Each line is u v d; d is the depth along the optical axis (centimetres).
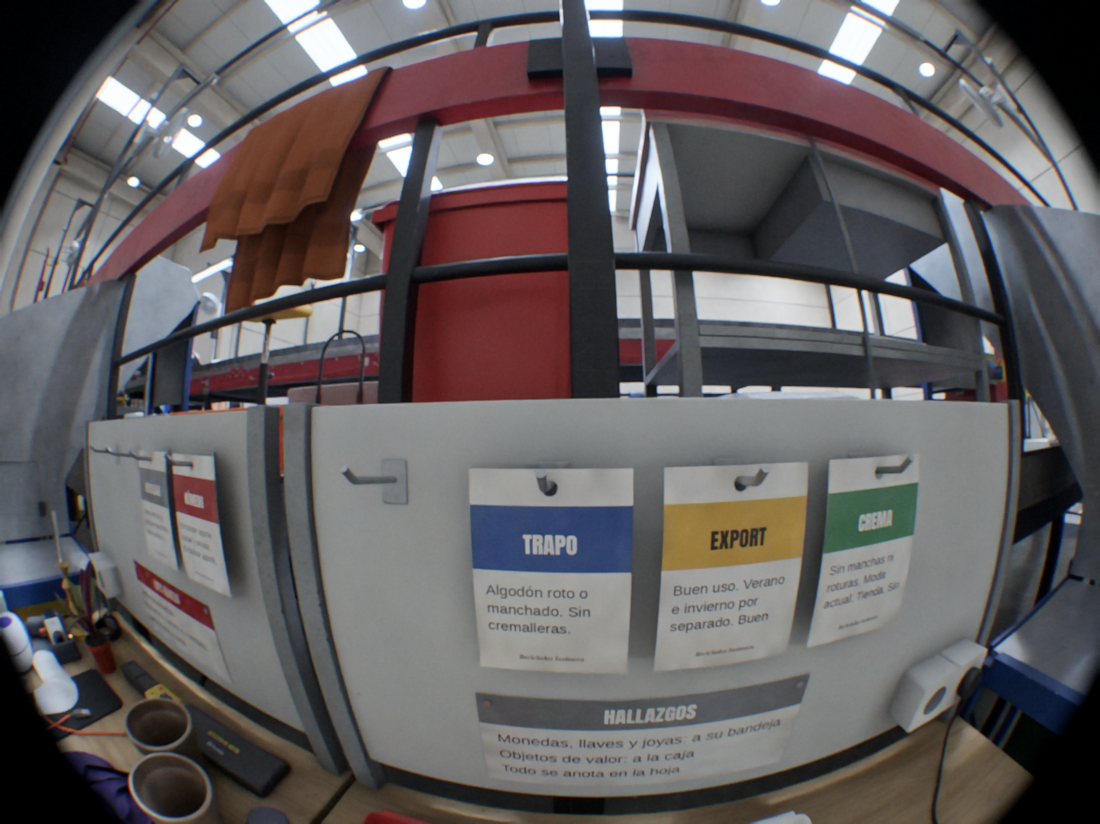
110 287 60.2
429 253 60.2
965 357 46.6
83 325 50.1
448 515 28.5
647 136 58.5
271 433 30.9
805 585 25.7
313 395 107.7
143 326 81.5
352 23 402.0
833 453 25.9
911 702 20.1
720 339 52.2
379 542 29.0
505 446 28.3
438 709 28.1
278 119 53.4
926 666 21.9
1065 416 25.6
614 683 26.8
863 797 17.3
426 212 55.4
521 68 49.7
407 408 29.2
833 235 65.4
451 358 60.2
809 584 25.6
